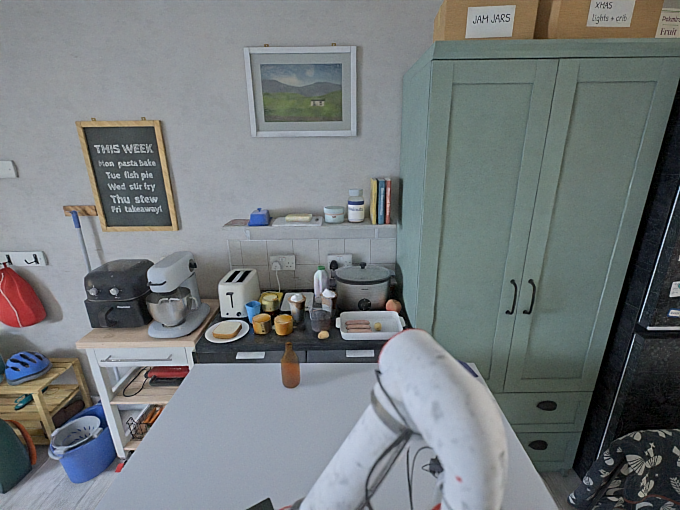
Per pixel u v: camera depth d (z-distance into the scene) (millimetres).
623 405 1502
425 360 522
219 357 1531
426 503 873
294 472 960
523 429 1689
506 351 1541
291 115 1743
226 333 1529
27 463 1876
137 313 1642
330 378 1342
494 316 1491
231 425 1124
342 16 1613
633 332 1452
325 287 1849
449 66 1167
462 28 1244
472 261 1407
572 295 1461
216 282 2049
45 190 1863
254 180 1856
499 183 1305
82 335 2158
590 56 1160
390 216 1927
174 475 956
